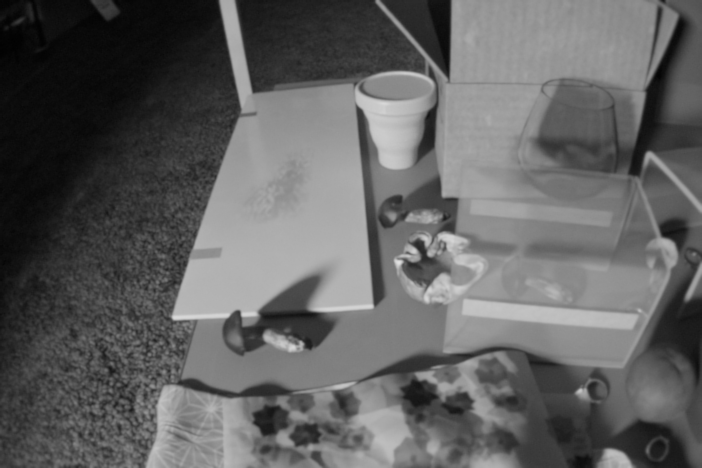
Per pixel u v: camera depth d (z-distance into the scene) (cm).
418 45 38.9
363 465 27.4
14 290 142.8
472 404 28.7
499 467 24.1
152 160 201.2
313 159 56.0
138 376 112.9
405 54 274.3
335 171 53.5
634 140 41.3
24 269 150.1
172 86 270.7
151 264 148.1
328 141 59.0
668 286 35.8
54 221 171.5
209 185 177.9
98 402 106.2
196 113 233.0
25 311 133.8
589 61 36.8
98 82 302.6
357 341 35.8
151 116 238.3
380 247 43.8
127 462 93.6
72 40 453.9
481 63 38.7
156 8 498.2
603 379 30.3
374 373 33.5
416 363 33.7
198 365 35.3
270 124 64.4
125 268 146.3
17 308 134.8
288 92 72.7
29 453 93.2
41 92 317.0
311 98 69.9
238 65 83.8
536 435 25.8
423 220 44.8
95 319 128.8
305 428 30.1
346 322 37.4
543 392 30.5
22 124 267.1
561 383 30.7
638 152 52.6
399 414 29.1
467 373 31.0
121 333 123.9
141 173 191.7
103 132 231.8
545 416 27.4
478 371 30.8
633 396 25.8
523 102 40.7
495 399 28.5
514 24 35.6
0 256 158.1
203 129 218.0
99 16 544.7
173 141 210.5
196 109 236.6
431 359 33.9
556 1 33.4
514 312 29.7
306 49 293.3
